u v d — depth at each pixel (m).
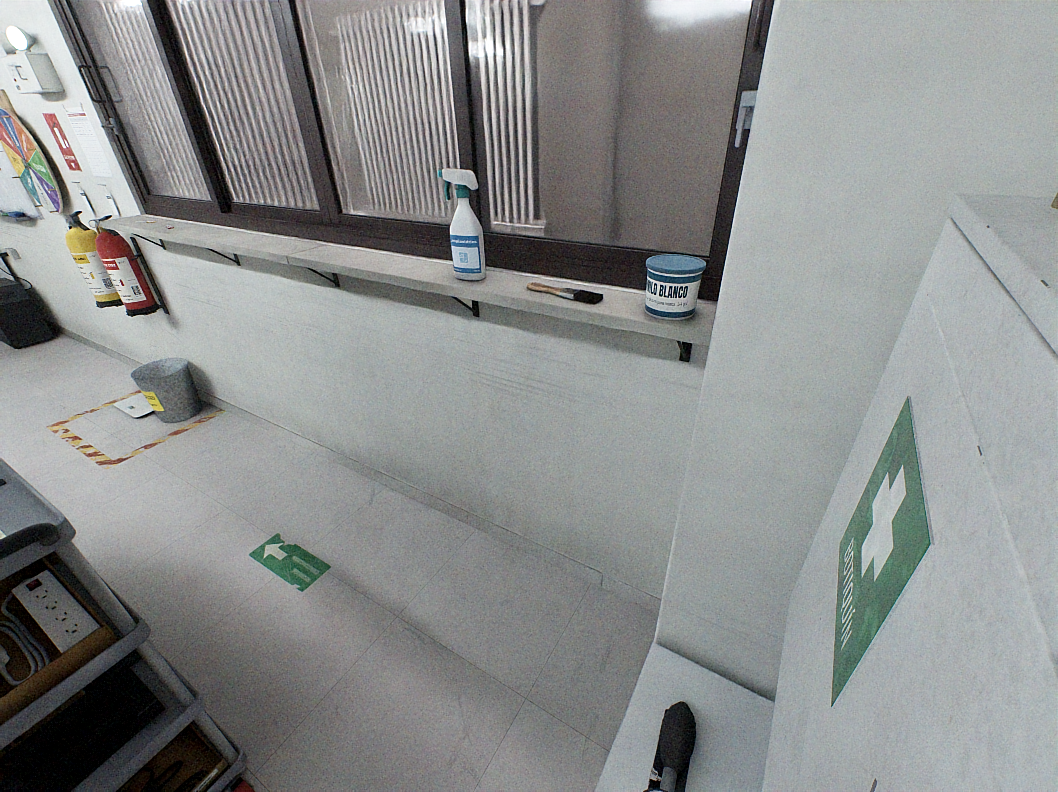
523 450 1.566
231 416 2.712
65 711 0.869
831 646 0.273
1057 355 0.134
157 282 2.454
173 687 0.930
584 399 1.330
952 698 0.131
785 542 0.530
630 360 1.194
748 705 0.628
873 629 0.206
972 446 0.165
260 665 1.470
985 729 0.113
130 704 0.914
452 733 1.295
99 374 3.212
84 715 0.897
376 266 1.346
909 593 0.182
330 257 1.446
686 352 1.101
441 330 1.504
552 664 1.449
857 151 0.344
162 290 2.467
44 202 2.636
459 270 1.203
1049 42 0.278
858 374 0.412
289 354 2.083
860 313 0.390
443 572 1.751
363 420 2.014
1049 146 0.296
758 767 0.569
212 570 1.786
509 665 1.450
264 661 1.481
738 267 0.423
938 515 0.176
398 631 1.555
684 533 0.601
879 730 0.173
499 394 1.501
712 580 0.614
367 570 1.767
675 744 0.558
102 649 0.811
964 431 0.175
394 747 1.270
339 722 1.326
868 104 0.330
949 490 0.173
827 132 0.348
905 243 0.354
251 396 2.501
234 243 1.645
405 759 1.246
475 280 1.210
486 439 1.640
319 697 1.384
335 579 1.737
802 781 0.252
